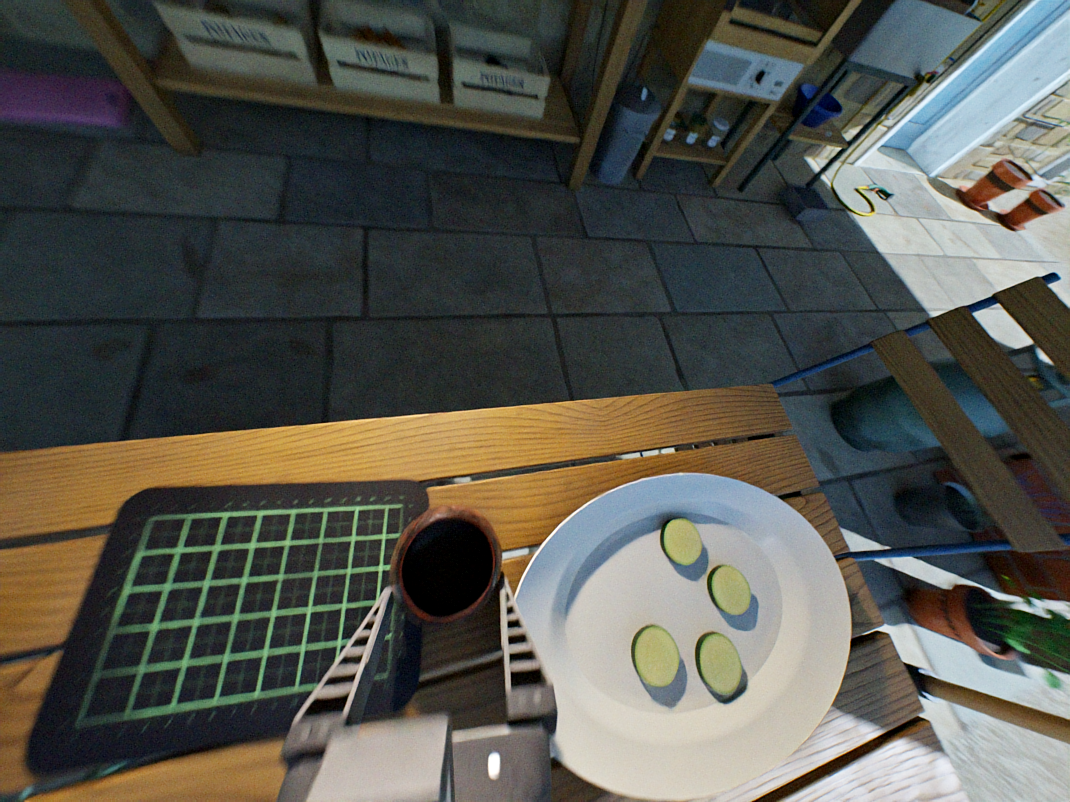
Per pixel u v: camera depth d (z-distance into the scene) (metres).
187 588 0.243
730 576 0.323
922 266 2.138
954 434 0.585
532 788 0.144
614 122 1.504
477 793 0.141
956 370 1.094
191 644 0.232
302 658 0.242
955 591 1.054
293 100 1.174
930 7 1.307
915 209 2.446
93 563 0.239
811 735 0.297
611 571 0.310
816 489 1.278
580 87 1.753
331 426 0.310
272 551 0.263
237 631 0.240
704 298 1.563
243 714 0.225
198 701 0.223
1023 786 1.017
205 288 1.064
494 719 0.254
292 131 1.408
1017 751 1.054
